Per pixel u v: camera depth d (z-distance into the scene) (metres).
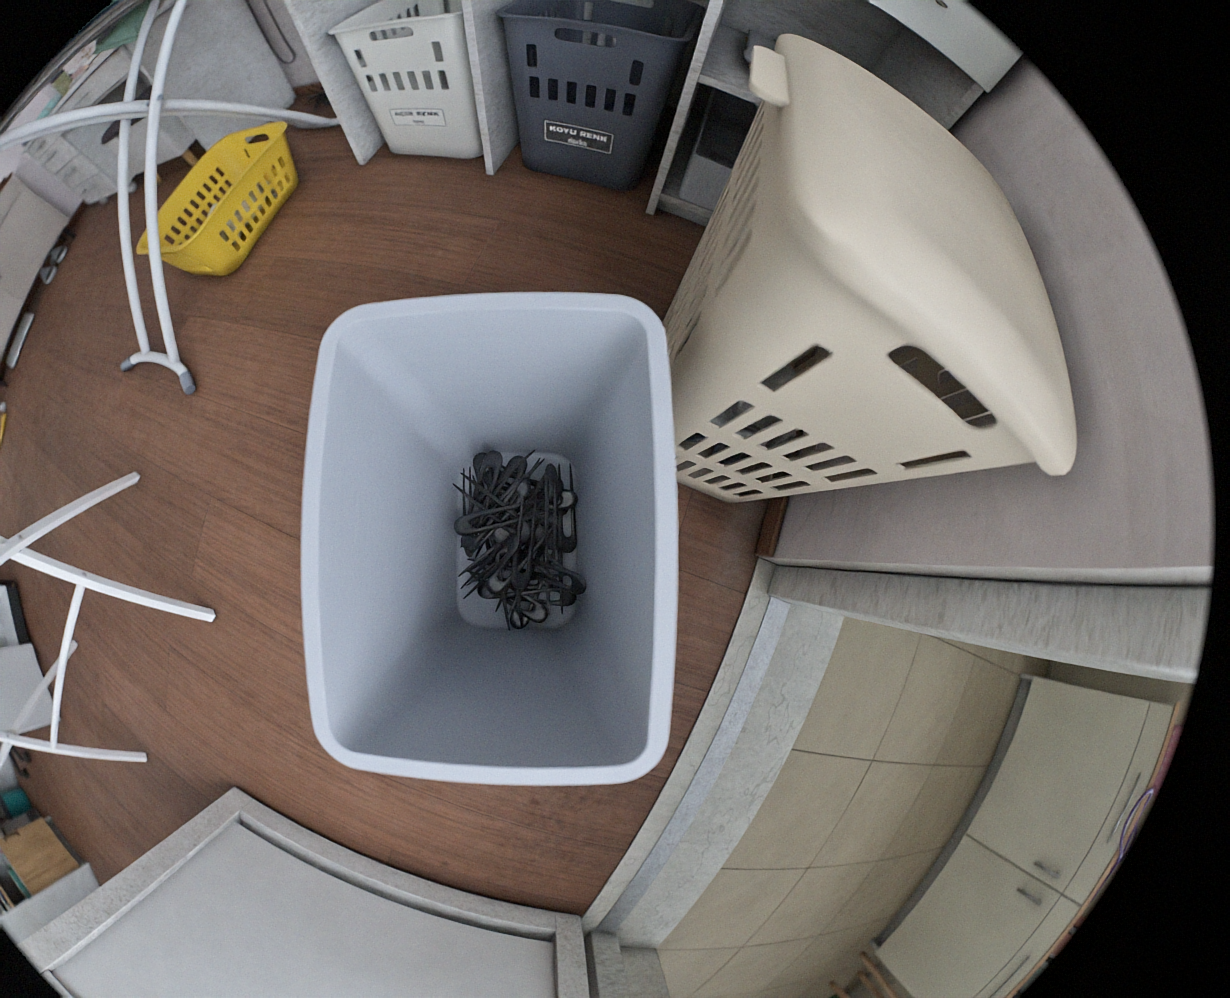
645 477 0.293
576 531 0.681
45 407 0.724
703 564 0.689
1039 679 0.557
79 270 0.761
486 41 0.381
